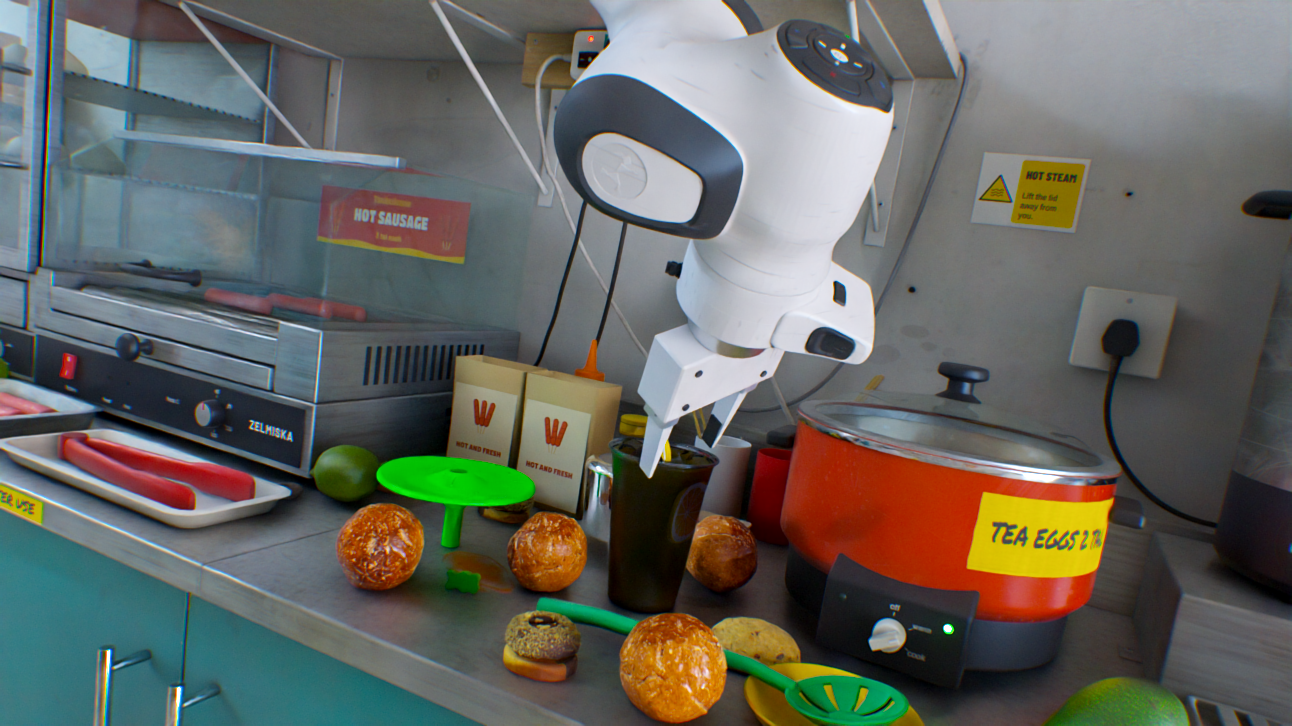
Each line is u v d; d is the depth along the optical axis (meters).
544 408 0.972
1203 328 0.893
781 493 0.976
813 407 0.780
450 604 0.692
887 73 1.003
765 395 1.112
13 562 0.858
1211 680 0.673
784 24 0.440
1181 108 0.889
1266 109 0.857
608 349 1.212
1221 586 0.716
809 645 0.717
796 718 0.583
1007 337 0.978
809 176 0.443
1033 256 0.960
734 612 0.765
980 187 0.979
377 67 1.366
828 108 0.420
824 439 0.710
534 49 1.060
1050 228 0.949
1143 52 0.901
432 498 0.745
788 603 0.807
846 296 0.551
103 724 0.737
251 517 0.823
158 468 0.878
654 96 0.442
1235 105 0.868
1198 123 0.883
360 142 1.392
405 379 1.026
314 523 0.832
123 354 0.991
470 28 1.082
